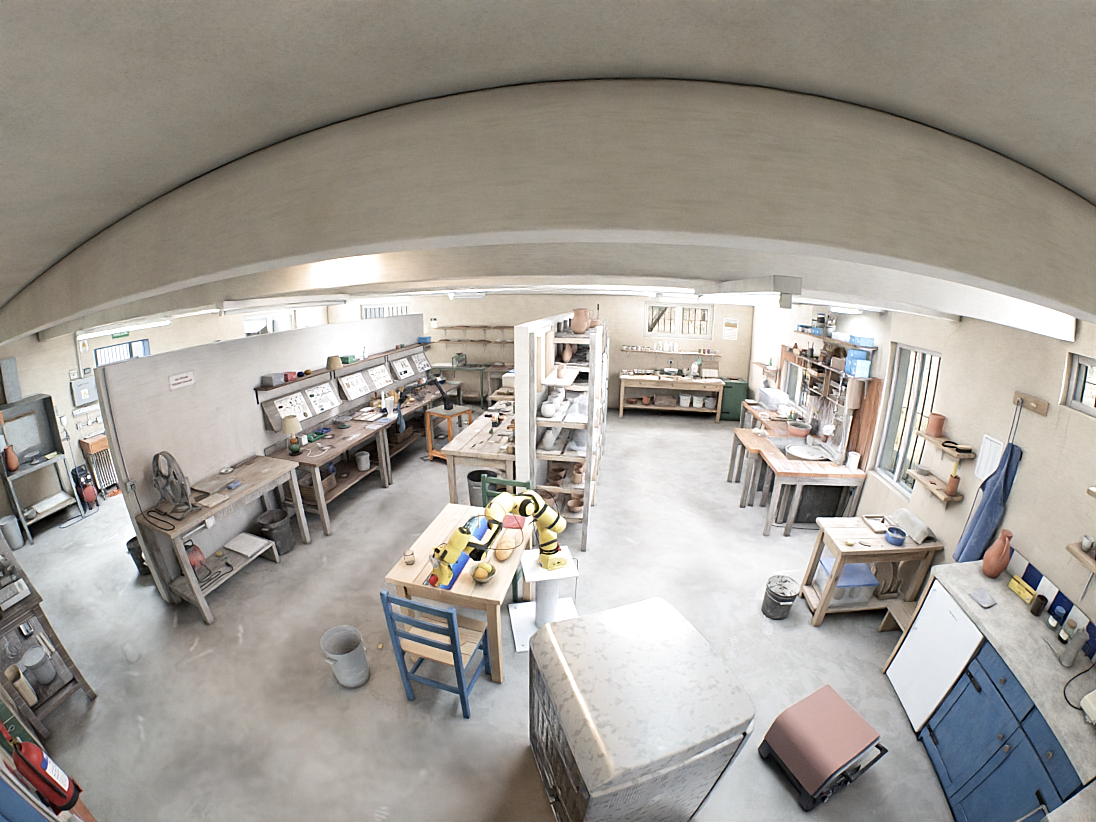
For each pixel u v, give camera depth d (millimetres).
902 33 188
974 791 654
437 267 1658
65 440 3167
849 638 2213
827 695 1493
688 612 2791
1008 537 1275
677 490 4818
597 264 1517
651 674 1268
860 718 1293
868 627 2259
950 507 2017
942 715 1138
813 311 4683
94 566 2598
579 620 1573
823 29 235
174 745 1342
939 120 300
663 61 369
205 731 1516
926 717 1251
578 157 460
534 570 2544
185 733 1449
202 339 5966
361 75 389
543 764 1505
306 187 547
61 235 609
